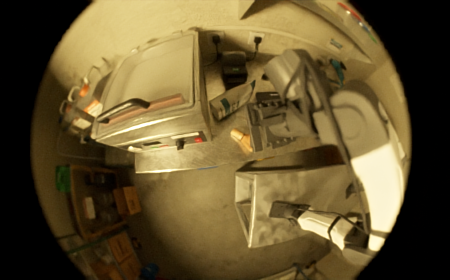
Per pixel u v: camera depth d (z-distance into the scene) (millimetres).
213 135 459
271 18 279
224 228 1101
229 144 450
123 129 207
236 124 468
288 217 335
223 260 970
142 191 1207
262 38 406
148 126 218
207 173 1259
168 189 1219
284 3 173
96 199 778
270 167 1256
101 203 817
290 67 96
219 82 523
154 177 1252
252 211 420
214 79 528
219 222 1121
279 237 357
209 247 1032
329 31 216
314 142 442
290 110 140
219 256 991
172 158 441
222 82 522
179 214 1146
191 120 233
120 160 804
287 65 97
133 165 1288
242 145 448
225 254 999
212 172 1261
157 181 1241
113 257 459
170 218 1130
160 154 446
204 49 479
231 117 476
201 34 381
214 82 523
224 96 392
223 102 388
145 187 1221
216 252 1010
